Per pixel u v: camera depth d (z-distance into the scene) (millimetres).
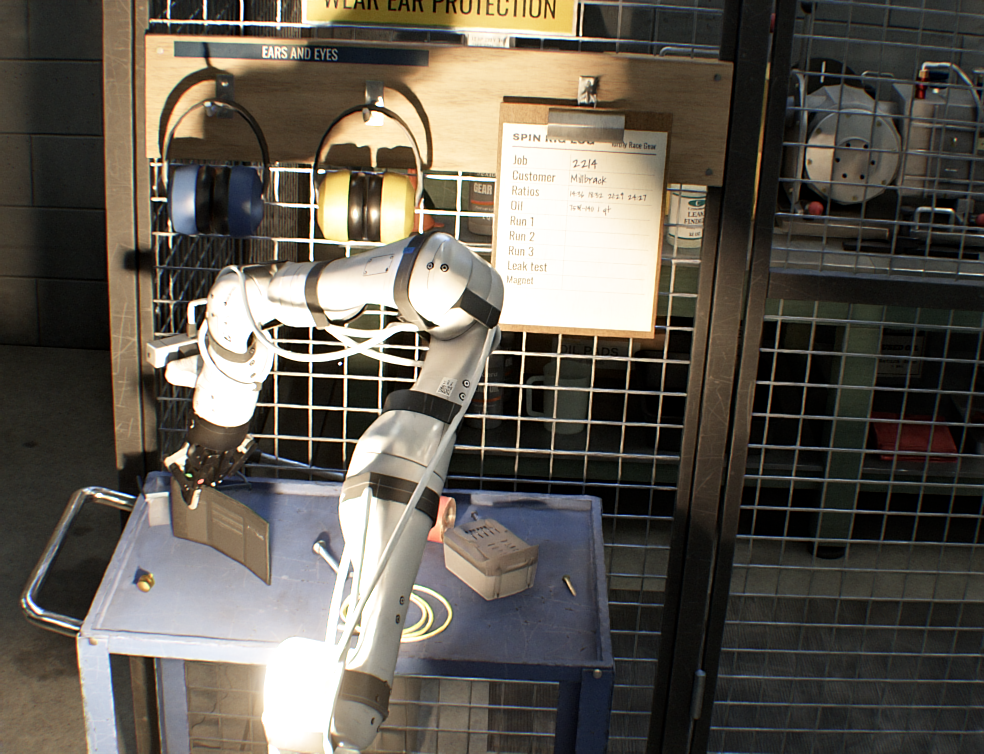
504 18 2144
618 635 3334
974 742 3028
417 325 1637
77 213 4354
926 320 3452
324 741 1470
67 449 3946
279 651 1499
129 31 2141
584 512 2249
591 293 2258
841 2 2142
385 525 1532
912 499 3965
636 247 2233
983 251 3522
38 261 4407
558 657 1917
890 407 3910
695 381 2351
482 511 2235
